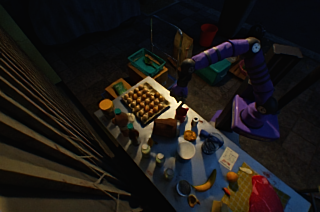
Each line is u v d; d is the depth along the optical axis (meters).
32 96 0.553
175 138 1.024
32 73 0.979
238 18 2.589
